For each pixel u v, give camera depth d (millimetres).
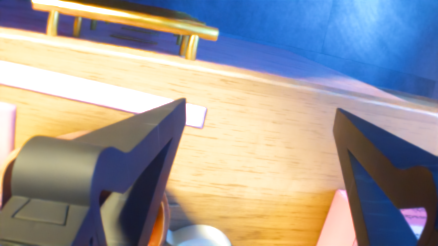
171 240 275
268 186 296
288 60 747
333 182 308
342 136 144
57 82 241
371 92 542
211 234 282
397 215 122
